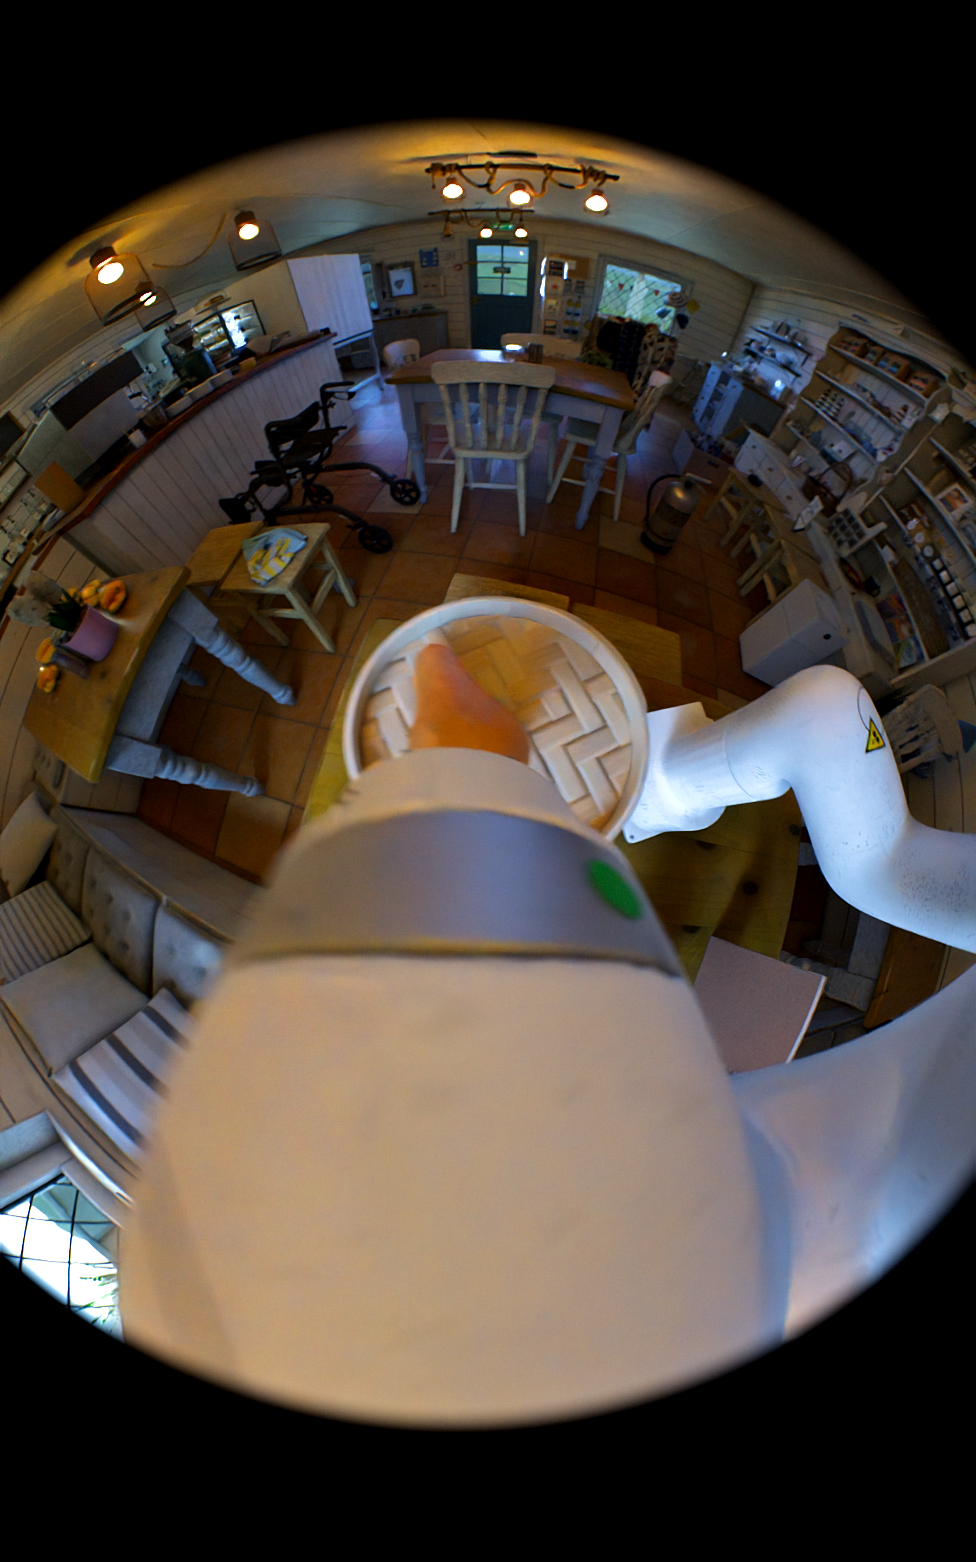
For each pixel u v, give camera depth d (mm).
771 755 156
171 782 1213
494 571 1328
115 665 466
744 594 1245
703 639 1228
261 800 1174
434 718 153
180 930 589
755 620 1150
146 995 564
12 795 653
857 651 713
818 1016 563
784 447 944
